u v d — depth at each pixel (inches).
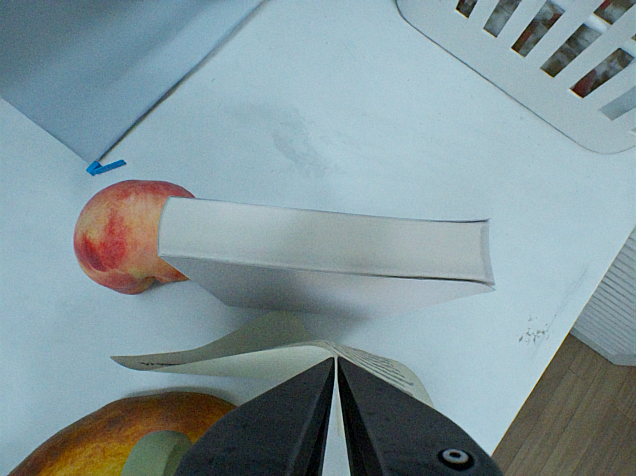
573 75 13.24
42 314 12.03
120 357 10.07
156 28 14.96
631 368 49.82
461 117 15.45
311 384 4.16
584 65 12.73
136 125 14.08
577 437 46.86
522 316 13.41
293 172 14.13
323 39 15.90
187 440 9.08
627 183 15.30
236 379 12.01
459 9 14.77
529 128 15.60
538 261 14.03
